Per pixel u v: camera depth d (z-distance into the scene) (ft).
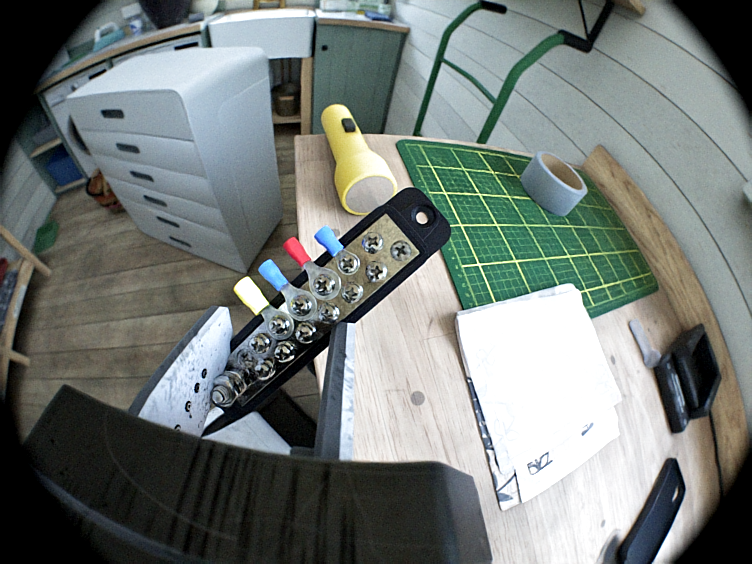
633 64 0.912
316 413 3.052
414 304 0.717
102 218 3.608
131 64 1.683
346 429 0.190
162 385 0.176
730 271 0.683
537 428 0.569
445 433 0.561
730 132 0.506
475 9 1.573
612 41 0.962
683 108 0.731
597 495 0.501
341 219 0.815
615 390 0.638
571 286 0.822
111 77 1.476
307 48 3.685
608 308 0.867
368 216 0.331
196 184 2.228
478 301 0.751
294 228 4.366
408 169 0.997
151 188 2.453
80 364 2.352
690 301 0.918
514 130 2.195
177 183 2.274
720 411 0.646
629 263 1.078
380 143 1.075
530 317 0.714
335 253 0.308
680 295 0.984
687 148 0.802
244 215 3.054
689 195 0.872
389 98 5.014
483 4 1.516
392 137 1.121
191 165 2.005
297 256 0.305
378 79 4.501
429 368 0.636
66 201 3.534
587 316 0.778
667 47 0.634
